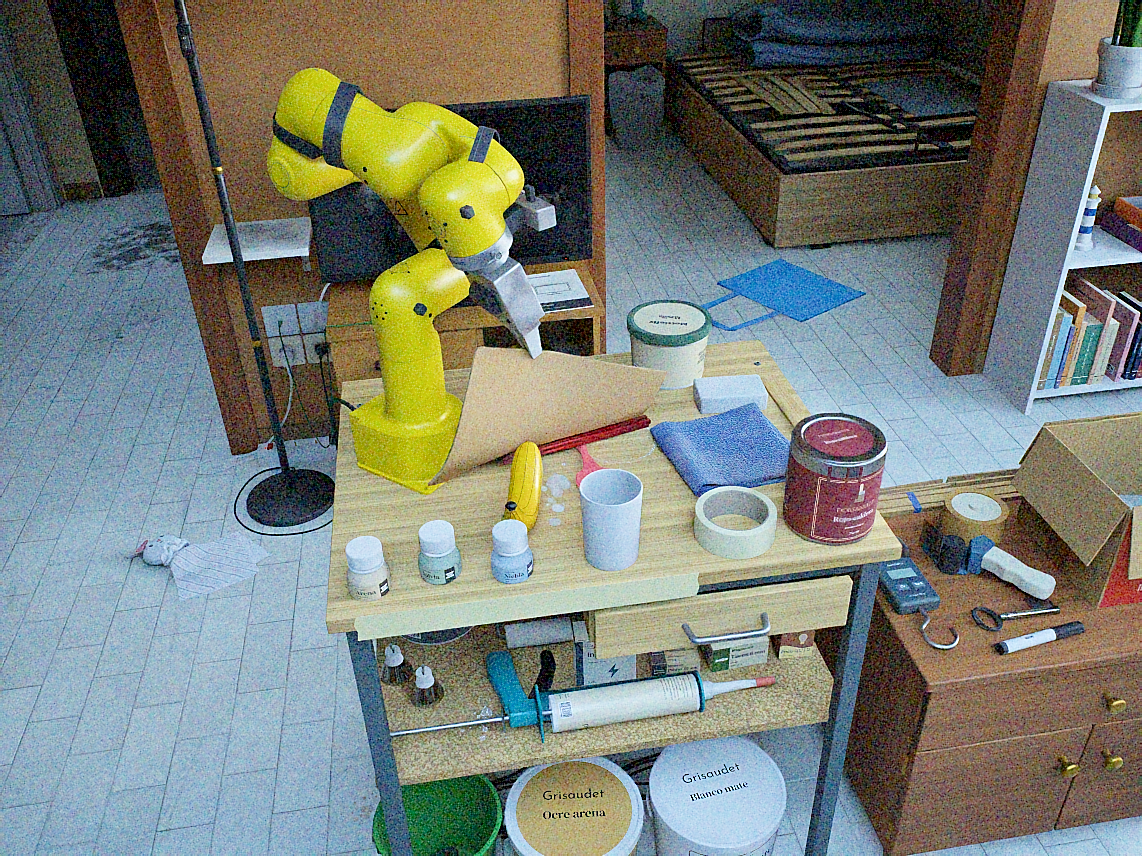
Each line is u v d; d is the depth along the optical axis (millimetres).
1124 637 1396
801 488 1162
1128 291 2900
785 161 3696
